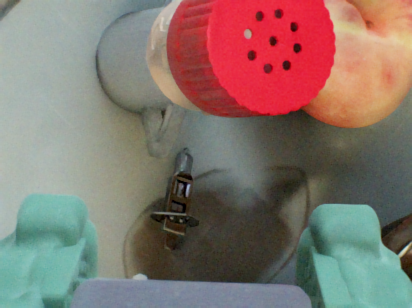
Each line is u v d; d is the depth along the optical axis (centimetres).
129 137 54.3
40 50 52.3
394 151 61.1
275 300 14.1
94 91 53.5
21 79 51.9
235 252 56.9
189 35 42.5
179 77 44.1
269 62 42.3
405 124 61.4
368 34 52.0
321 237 23.8
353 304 21.6
